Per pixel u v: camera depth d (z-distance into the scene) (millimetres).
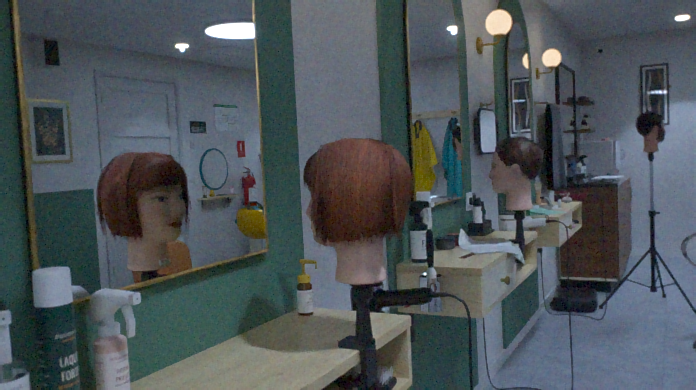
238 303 1352
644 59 6284
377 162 1112
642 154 6360
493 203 3329
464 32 2846
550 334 3927
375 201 1108
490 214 3272
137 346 1097
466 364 2798
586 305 4375
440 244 2367
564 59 5580
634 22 5709
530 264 2760
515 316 3657
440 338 2497
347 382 1215
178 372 1122
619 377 3148
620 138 6447
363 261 1163
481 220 2715
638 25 5866
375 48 2040
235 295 1343
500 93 3418
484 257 2158
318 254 1696
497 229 3395
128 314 951
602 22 5638
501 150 2392
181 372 1122
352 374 1230
